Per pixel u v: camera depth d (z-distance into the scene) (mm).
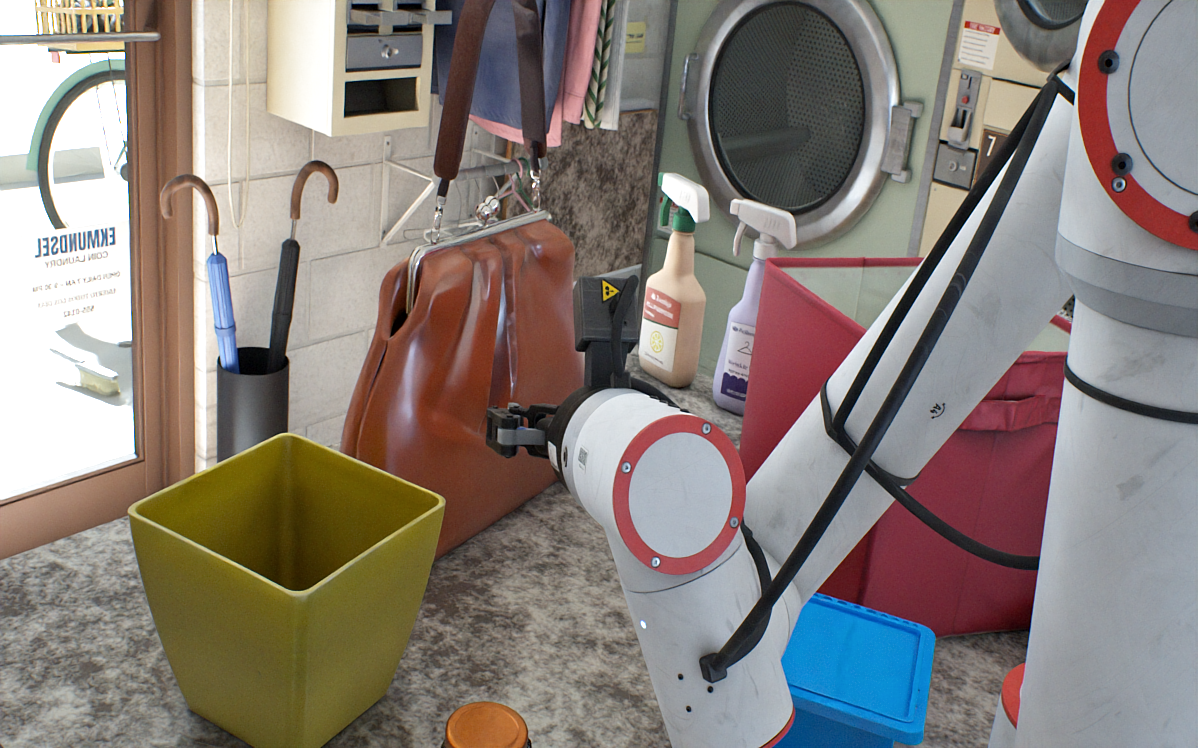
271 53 2793
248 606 903
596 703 1094
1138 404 524
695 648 689
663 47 3992
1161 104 477
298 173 2814
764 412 1348
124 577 1179
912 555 1195
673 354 1751
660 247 4145
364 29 2839
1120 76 480
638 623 708
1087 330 545
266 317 3013
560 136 2953
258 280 2964
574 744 1040
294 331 3095
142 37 2618
